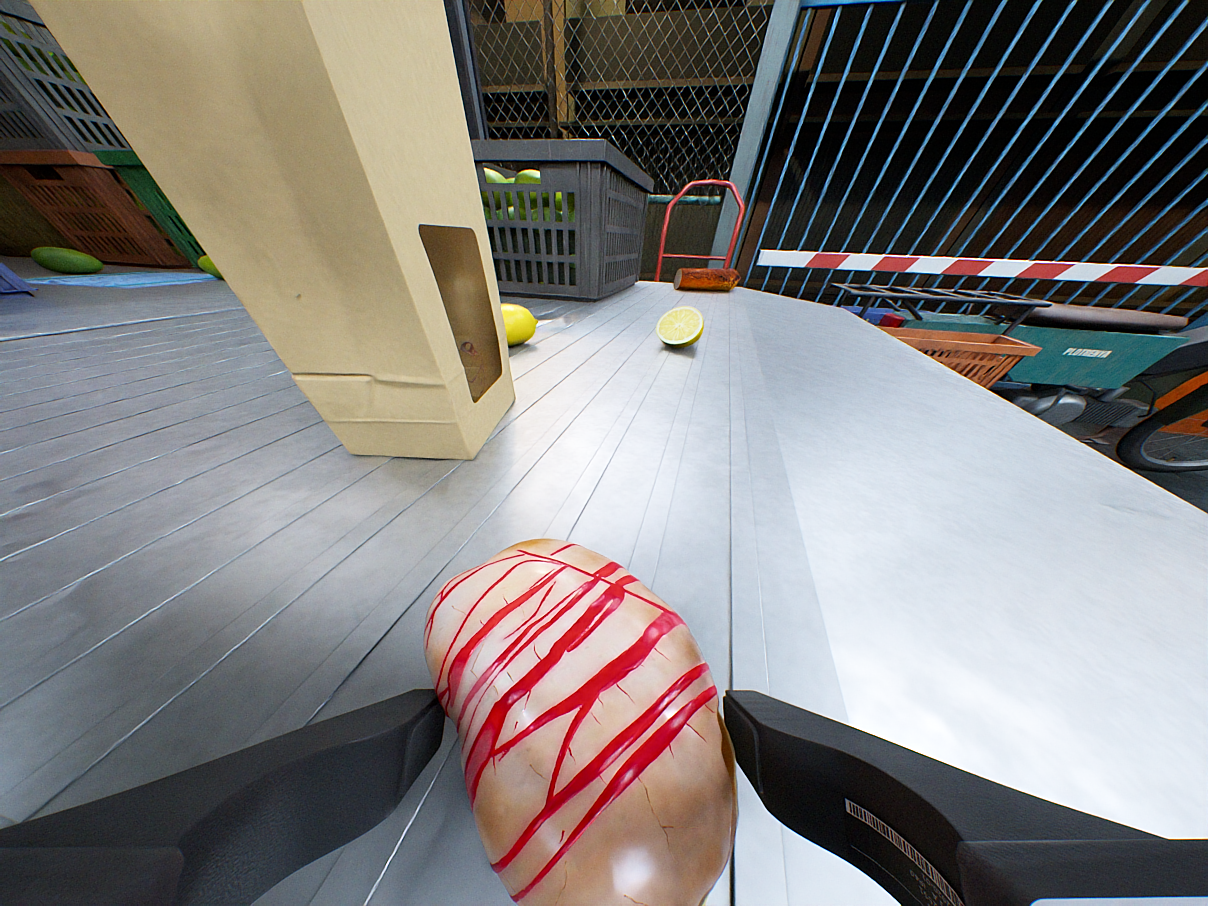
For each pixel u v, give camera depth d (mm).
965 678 126
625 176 736
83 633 121
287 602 134
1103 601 172
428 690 92
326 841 61
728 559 161
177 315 521
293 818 58
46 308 549
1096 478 303
